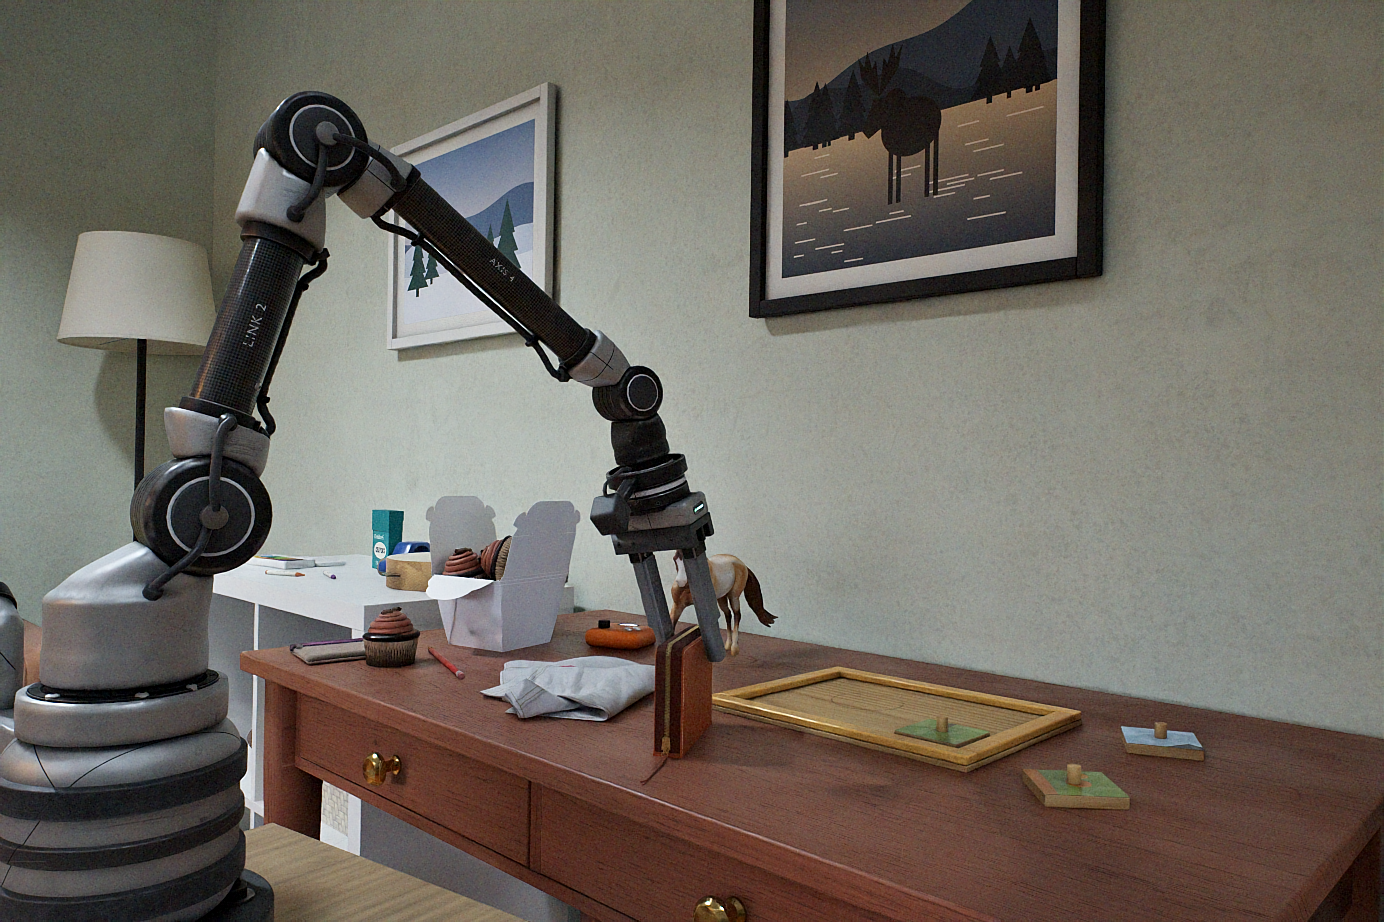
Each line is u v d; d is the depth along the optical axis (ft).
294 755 3.877
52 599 1.894
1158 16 3.505
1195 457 3.394
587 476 5.657
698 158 5.082
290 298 2.171
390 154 2.272
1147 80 3.527
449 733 2.875
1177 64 3.457
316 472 8.054
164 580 1.911
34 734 1.838
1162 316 3.478
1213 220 3.367
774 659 3.997
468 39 6.598
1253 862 1.956
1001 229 3.848
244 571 6.015
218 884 1.957
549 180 5.839
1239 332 3.305
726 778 2.433
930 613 4.099
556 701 3.006
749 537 4.797
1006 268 3.791
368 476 7.448
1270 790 2.415
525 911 5.338
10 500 8.530
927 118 4.084
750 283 4.697
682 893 2.377
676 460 2.698
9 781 1.826
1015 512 3.846
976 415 3.969
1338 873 2.034
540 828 2.779
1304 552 3.162
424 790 3.197
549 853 2.738
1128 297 3.560
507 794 2.880
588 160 5.700
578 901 2.658
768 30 4.684
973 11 3.946
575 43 5.802
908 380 4.191
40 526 8.691
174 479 1.958
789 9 4.604
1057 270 3.650
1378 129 3.043
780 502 4.666
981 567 3.943
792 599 4.606
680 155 5.174
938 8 4.056
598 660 3.674
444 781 3.115
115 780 1.820
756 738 2.804
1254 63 3.287
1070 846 2.024
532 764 2.596
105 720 1.836
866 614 4.319
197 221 9.613
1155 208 3.500
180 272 8.287
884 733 2.721
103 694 1.880
